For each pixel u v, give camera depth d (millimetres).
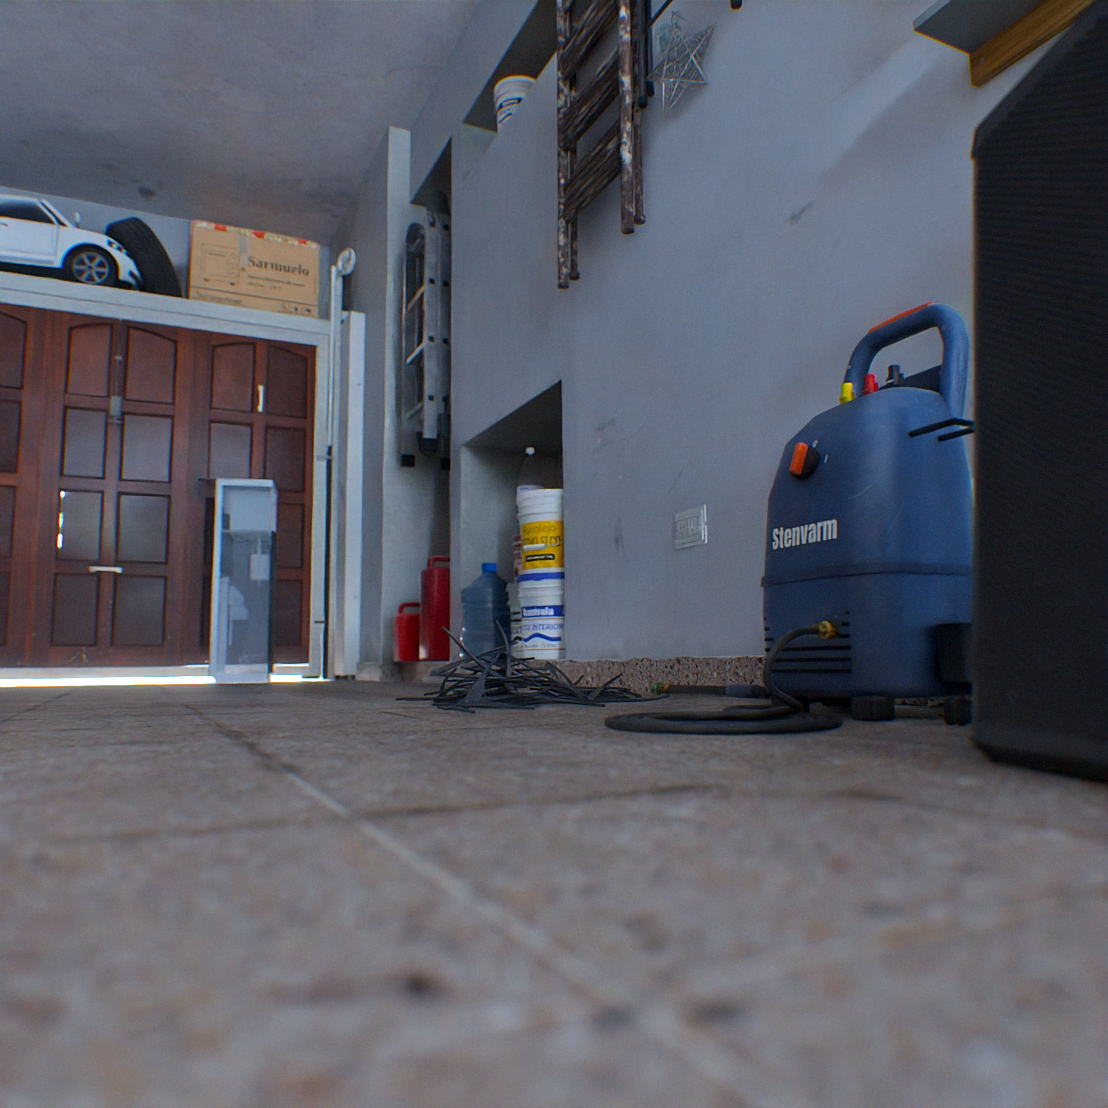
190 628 4713
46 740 1036
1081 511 604
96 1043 200
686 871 360
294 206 5562
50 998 227
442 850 406
